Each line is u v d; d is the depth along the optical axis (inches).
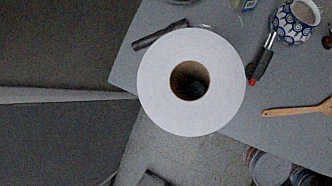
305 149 12.39
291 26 9.73
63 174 24.37
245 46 14.11
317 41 11.99
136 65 16.66
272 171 31.65
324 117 11.85
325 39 11.23
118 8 22.52
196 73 9.83
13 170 12.76
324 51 11.78
